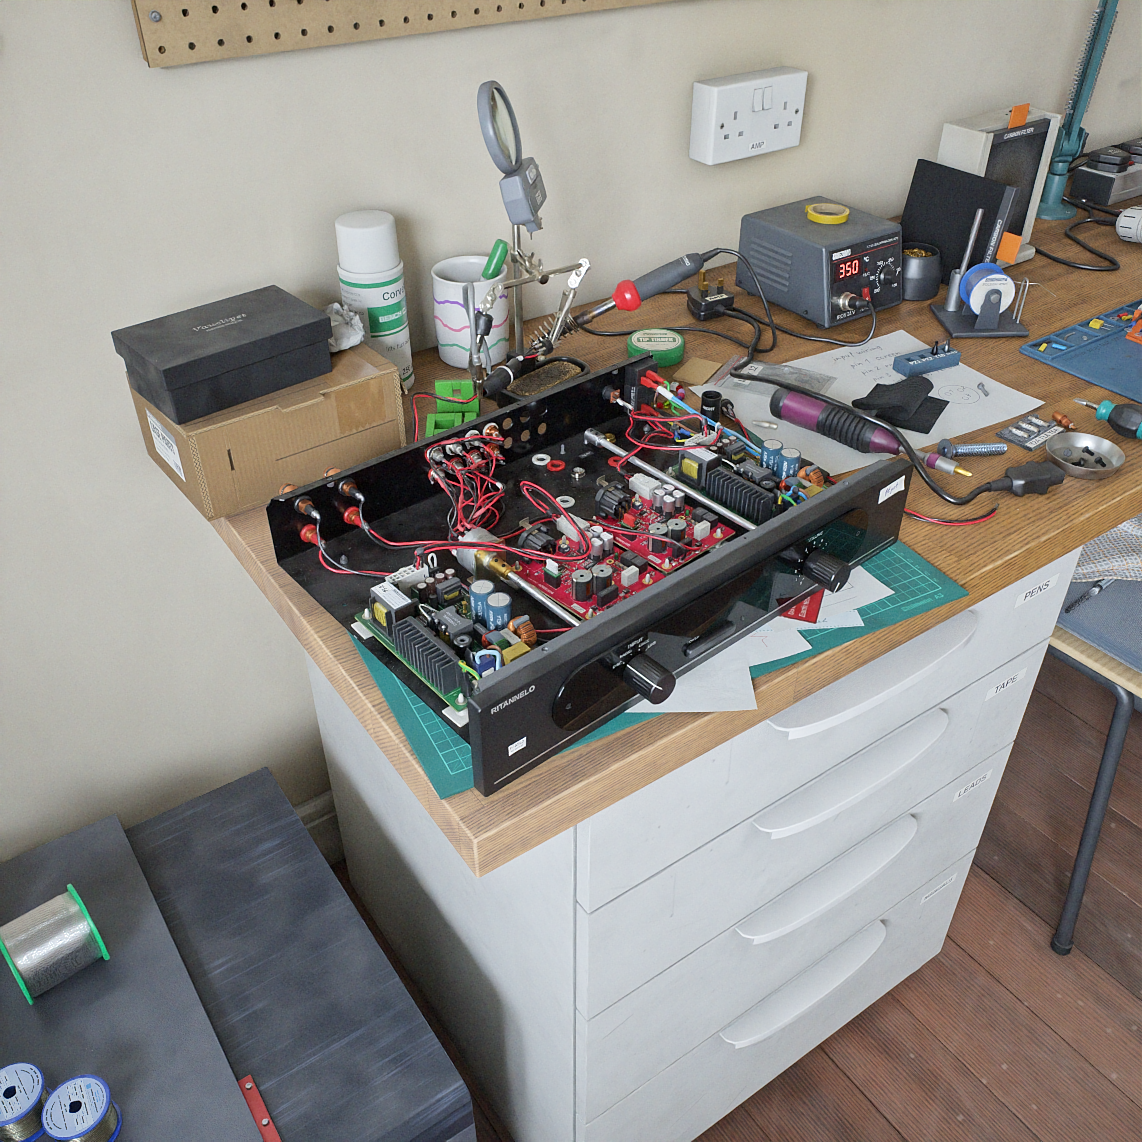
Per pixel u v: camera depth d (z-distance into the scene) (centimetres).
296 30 94.4
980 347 120.9
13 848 122.9
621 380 100.8
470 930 107.3
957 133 129.6
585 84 116.4
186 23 89.2
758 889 94.4
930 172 133.1
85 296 97.5
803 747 85.7
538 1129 112.2
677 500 87.1
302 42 95.2
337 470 85.6
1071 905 138.0
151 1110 86.0
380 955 99.0
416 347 120.7
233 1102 86.5
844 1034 133.4
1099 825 130.8
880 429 99.9
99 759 123.7
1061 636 126.0
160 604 118.1
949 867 121.7
